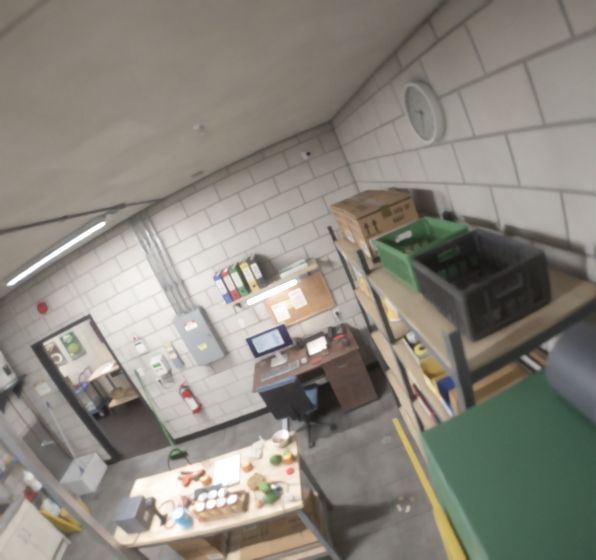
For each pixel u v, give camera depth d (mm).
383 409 3468
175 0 468
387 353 2581
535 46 682
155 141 1293
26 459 1508
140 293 3747
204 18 571
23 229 1312
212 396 4169
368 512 2399
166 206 3507
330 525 2419
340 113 2891
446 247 1208
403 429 3082
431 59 1189
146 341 3912
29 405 3990
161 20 509
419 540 1991
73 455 4060
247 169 3467
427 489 2361
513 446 608
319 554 2019
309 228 3678
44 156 800
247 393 4185
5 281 2373
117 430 5369
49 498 3541
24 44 363
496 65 867
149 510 2029
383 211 1772
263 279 3490
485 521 496
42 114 590
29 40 362
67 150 863
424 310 1183
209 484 2184
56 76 495
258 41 798
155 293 3761
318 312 3921
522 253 937
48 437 4089
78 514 1643
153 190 2573
